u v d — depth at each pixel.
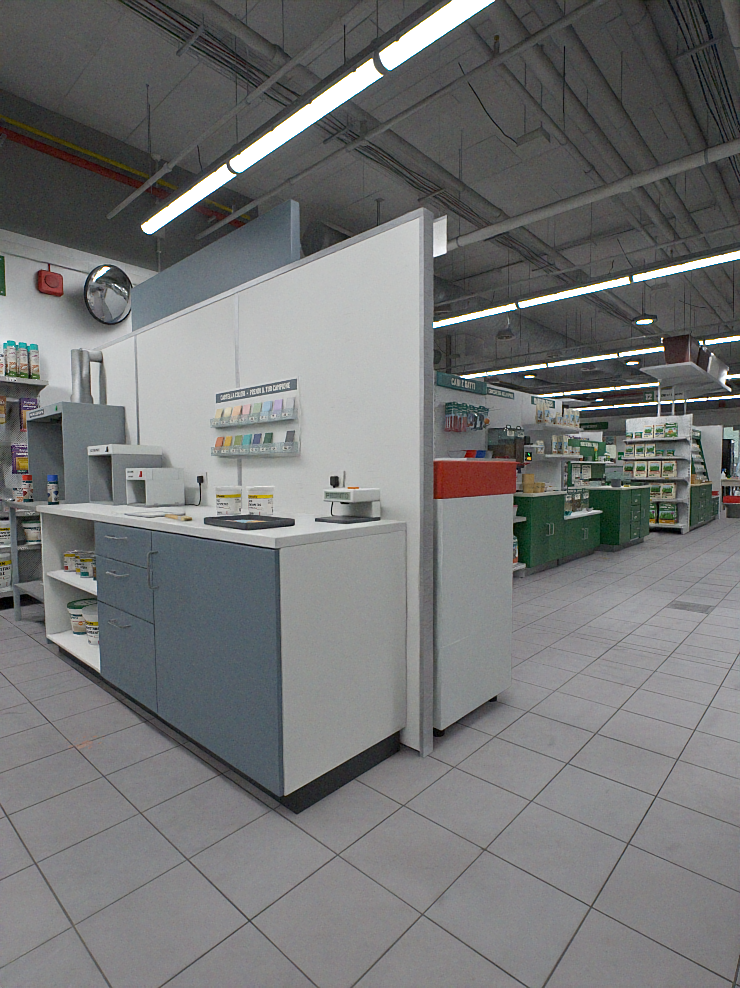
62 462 4.064
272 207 6.532
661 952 1.169
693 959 1.150
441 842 1.532
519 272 8.754
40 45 3.981
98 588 2.486
